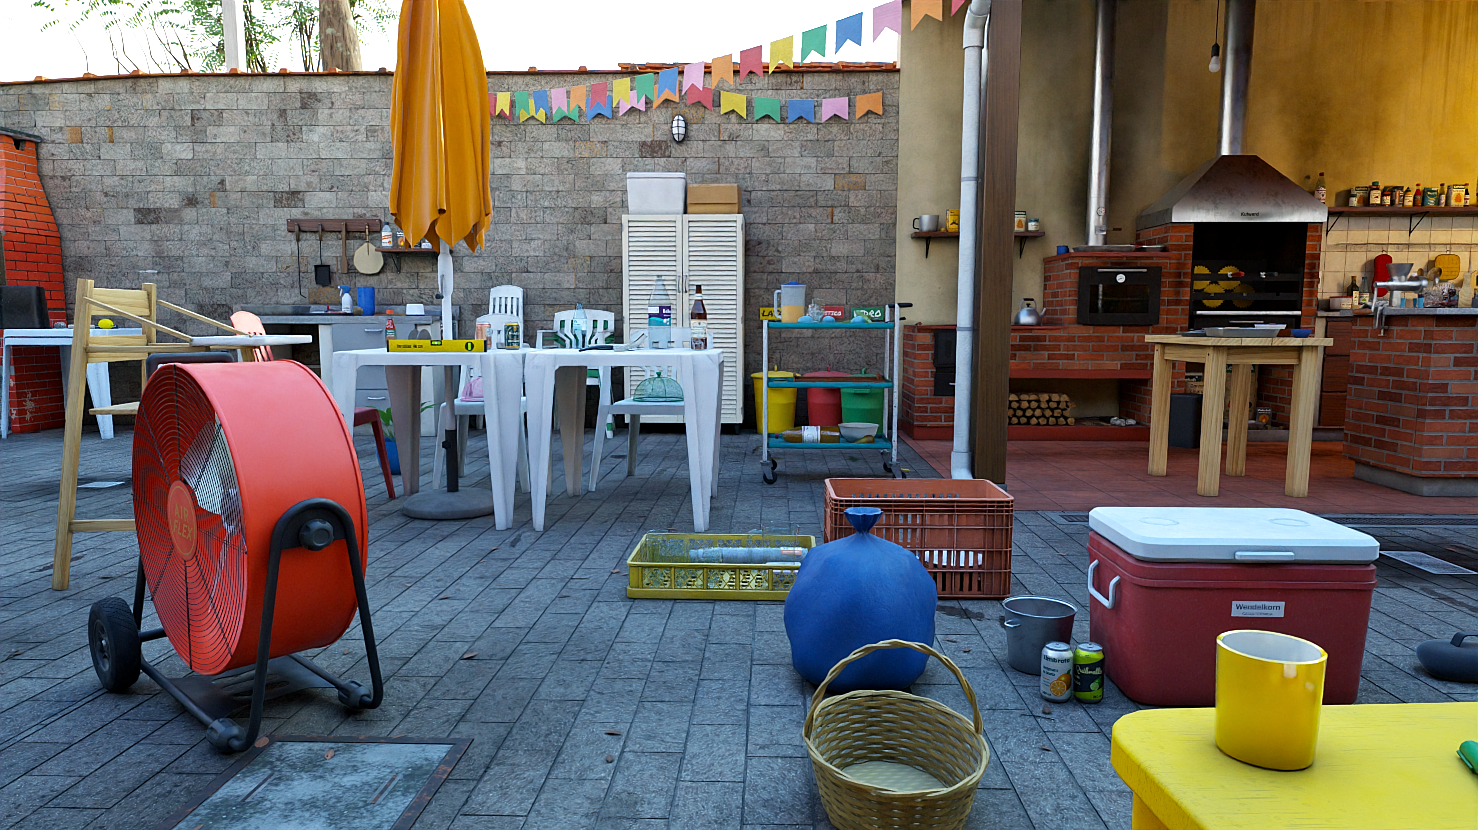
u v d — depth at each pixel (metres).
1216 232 6.835
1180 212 6.295
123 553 3.362
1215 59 5.349
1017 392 6.772
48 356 7.077
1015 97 4.039
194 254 7.196
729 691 2.126
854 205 6.993
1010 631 2.256
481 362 3.701
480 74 3.877
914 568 2.140
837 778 1.476
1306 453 4.441
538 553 3.375
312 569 1.816
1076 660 2.067
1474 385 4.393
